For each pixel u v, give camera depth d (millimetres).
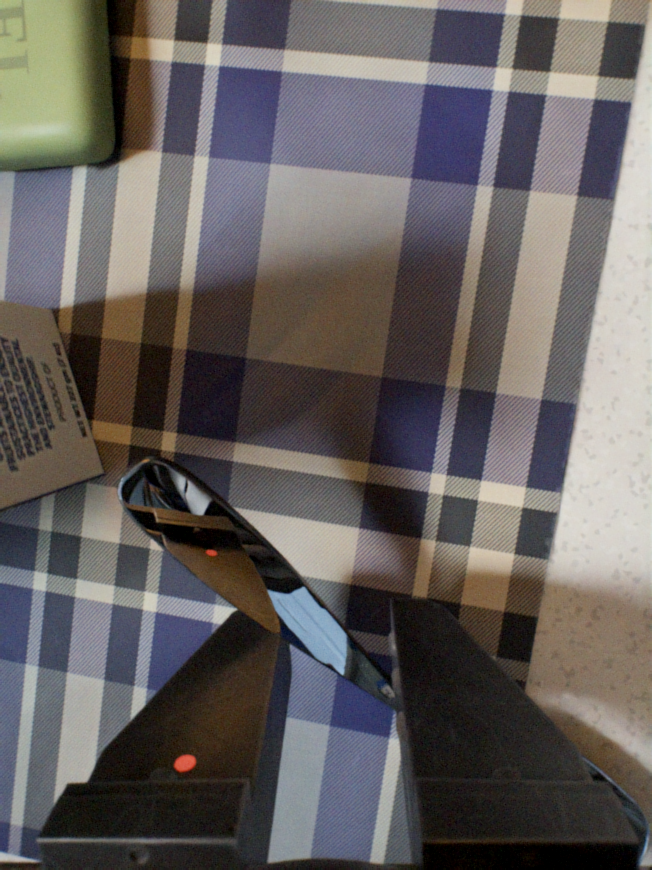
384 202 206
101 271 219
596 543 208
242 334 215
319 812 227
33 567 232
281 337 214
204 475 221
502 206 201
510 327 204
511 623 212
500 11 197
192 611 226
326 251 209
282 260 212
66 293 222
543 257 201
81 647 233
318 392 214
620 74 194
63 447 203
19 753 240
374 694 183
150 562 226
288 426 216
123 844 107
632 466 205
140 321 219
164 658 229
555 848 103
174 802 114
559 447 206
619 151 196
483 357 206
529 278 202
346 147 206
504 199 201
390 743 221
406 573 215
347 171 206
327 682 222
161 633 228
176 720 143
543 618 212
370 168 205
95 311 221
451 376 208
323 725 224
